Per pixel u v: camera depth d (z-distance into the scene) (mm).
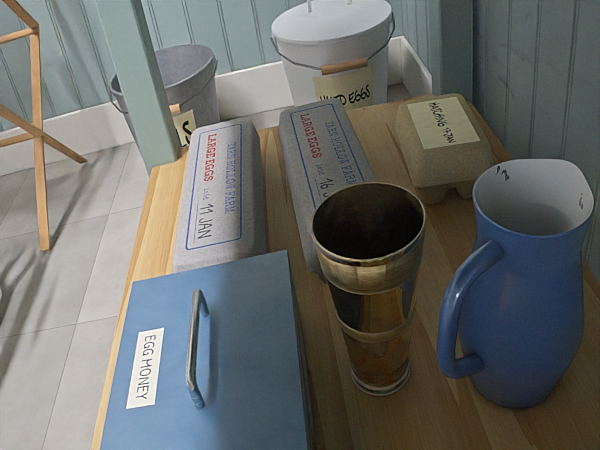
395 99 1320
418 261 400
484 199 410
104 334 885
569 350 393
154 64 813
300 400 388
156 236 725
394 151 776
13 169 1412
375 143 802
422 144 641
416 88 1244
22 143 1375
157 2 1235
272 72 1339
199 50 1200
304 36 1027
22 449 732
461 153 619
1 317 965
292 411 382
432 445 433
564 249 347
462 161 623
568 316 379
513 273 369
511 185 416
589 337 478
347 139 681
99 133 1383
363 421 463
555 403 437
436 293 558
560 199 402
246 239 565
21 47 1255
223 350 437
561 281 365
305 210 585
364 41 1024
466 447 425
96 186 1268
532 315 375
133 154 1355
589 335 480
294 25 1069
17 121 1032
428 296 558
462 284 351
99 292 970
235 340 443
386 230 459
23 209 1256
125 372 437
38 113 1138
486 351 408
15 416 781
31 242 1139
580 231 343
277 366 416
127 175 1279
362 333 428
